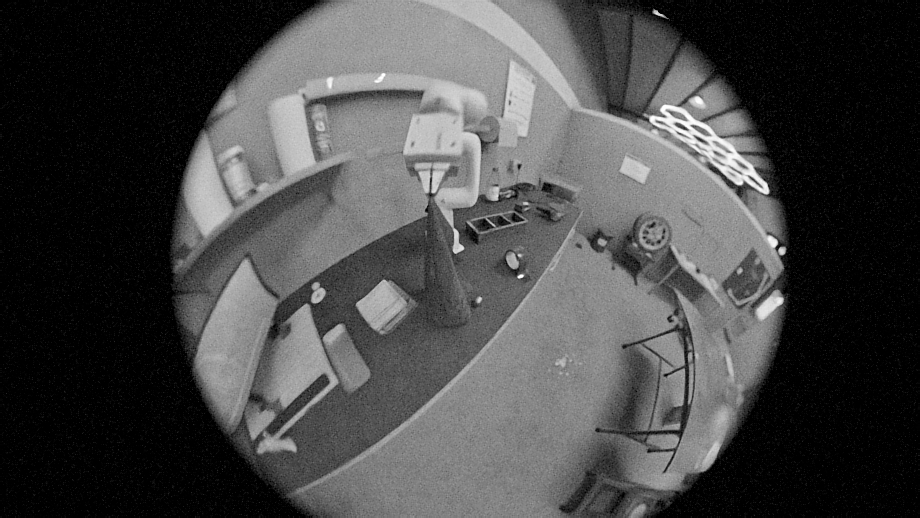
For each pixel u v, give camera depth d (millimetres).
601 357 1132
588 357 1146
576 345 1241
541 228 920
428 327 451
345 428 185
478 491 368
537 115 1118
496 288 580
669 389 676
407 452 546
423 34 202
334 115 270
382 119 419
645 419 559
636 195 1640
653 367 935
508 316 502
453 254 351
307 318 358
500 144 785
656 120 2593
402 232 782
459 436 699
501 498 317
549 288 1724
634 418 614
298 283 453
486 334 454
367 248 675
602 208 2169
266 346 217
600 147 1650
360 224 625
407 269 607
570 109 1515
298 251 413
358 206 572
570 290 1720
